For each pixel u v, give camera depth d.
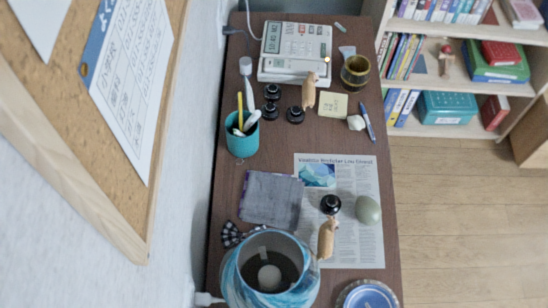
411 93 1.782
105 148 0.343
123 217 0.375
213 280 0.962
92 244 0.347
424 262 1.782
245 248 0.887
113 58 0.347
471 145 2.061
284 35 1.254
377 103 1.198
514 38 1.423
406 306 1.693
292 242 0.888
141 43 0.424
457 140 2.073
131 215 0.416
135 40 0.404
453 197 1.927
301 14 1.362
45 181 0.266
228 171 1.094
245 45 1.294
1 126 0.205
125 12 0.368
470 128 2.026
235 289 0.750
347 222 1.031
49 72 0.243
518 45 1.711
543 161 1.834
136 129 0.421
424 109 1.956
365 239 1.011
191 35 0.763
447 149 2.048
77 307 0.313
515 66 1.652
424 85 1.708
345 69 1.154
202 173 0.960
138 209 0.440
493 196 1.929
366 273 0.972
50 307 0.269
